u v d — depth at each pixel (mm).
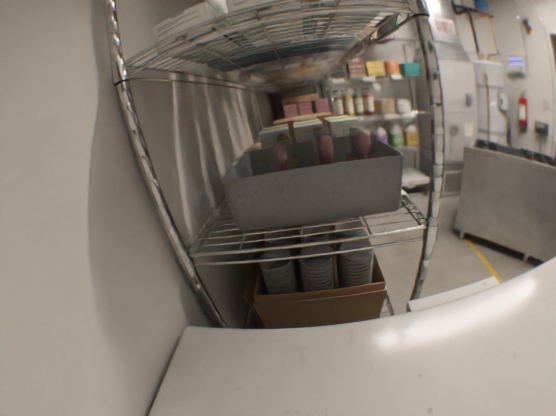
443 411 156
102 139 298
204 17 279
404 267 1484
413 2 183
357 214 435
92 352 214
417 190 2338
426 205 2119
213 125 784
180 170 547
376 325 329
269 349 340
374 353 284
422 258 388
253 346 351
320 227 725
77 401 151
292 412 232
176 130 538
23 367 102
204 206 657
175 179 521
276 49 521
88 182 270
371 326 330
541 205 770
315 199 430
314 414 223
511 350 166
